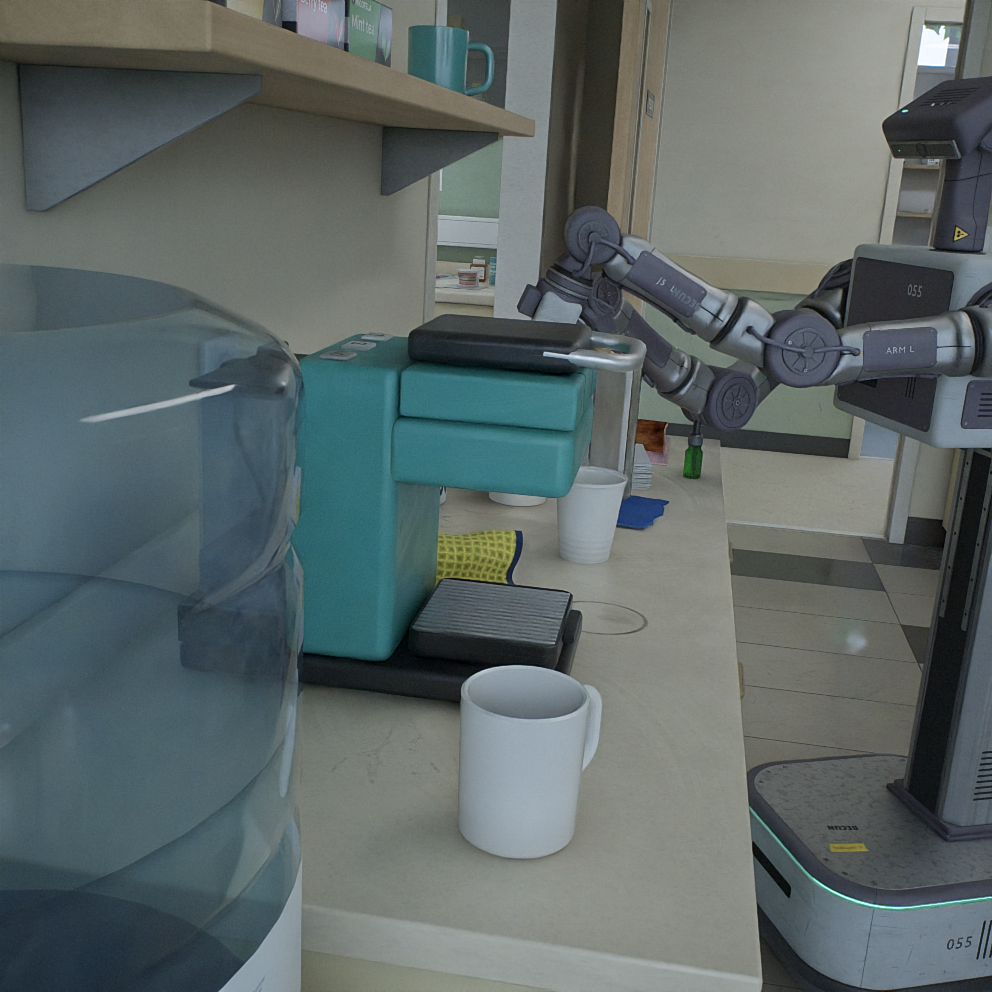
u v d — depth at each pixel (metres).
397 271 1.809
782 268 5.603
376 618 0.882
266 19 0.862
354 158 1.525
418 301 1.971
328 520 0.868
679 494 1.539
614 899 0.669
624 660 1.001
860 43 5.302
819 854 1.870
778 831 1.941
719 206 5.596
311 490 0.864
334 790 0.768
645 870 0.699
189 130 0.754
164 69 0.737
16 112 0.768
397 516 0.869
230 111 1.113
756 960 0.624
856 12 5.272
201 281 1.086
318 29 0.971
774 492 5.078
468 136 1.618
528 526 1.362
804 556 4.223
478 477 0.838
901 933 1.787
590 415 0.947
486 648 0.897
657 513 1.433
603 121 4.237
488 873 0.687
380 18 1.145
